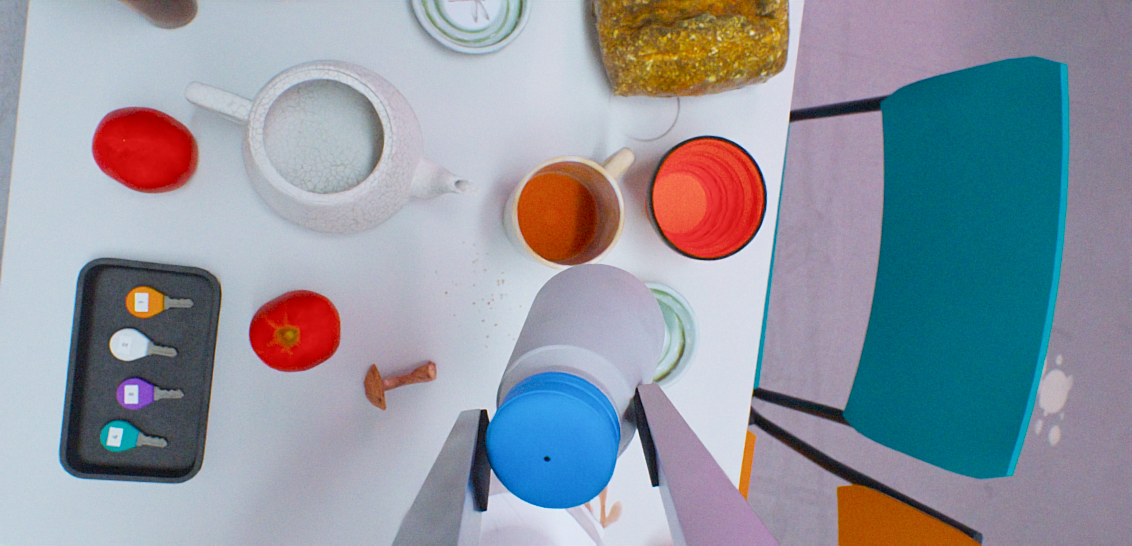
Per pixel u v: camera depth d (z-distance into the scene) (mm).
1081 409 1530
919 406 641
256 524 492
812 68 1356
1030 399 547
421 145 462
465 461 170
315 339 441
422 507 154
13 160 450
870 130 1389
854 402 713
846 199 1386
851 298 1400
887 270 706
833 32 1361
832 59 1364
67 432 451
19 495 461
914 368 656
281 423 492
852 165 1385
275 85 406
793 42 554
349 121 485
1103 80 1495
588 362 189
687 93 496
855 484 729
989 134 601
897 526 652
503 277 518
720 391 558
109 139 411
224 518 487
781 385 1379
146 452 473
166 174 431
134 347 463
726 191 518
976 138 613
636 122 532
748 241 478
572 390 171
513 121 513
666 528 555
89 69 456
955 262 631
